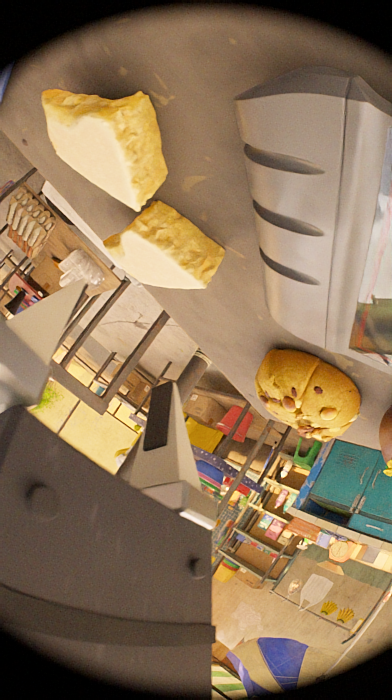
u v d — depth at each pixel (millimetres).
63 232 1487
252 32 63
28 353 61
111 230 239
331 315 122
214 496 4283
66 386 786
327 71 54
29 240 1503
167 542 66
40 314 75
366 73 59
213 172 139
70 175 197
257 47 69
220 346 315
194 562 69
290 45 63
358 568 2416
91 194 207
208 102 103
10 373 54
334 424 226
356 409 228
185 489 96
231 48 73
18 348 59
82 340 1454
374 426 267
